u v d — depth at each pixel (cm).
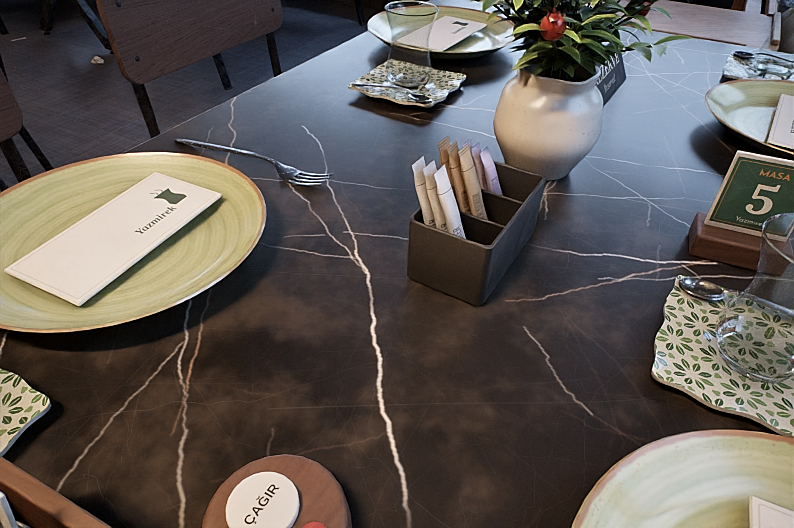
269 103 67.2
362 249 45.5
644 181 55.3
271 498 26.4
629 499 27.5
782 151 55.6
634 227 49.0
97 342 36.9
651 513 27.6
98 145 211.5
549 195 52.7
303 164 56.0
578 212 50.6
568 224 49.1
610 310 40.7
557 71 49.9
